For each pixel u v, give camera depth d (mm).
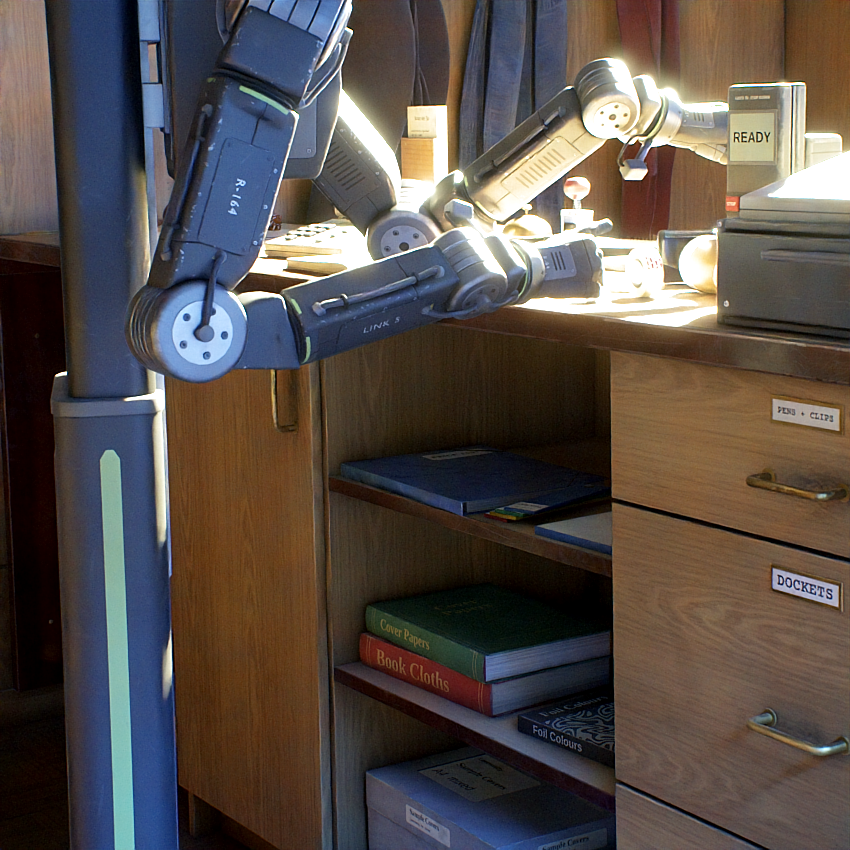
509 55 3980
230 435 2757
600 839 2454
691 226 4451
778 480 1809
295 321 1719
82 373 1845
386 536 2634
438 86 3896
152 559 1871
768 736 1806
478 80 3995
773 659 1841
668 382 1927
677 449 1926
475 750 2714
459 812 2484
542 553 2171
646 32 4155
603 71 2129
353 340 1769
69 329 1845
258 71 1662
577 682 2460
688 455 1913
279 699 2709
